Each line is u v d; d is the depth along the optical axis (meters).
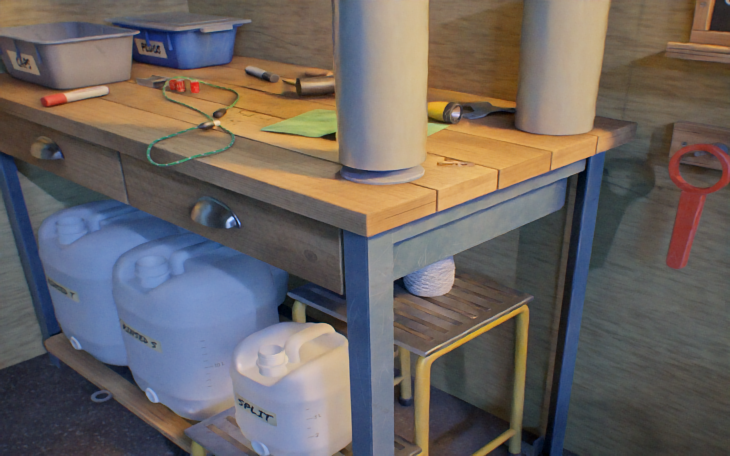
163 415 1.504
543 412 1.570
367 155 0.896
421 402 1.213
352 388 1.025
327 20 1.560
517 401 1.451
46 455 1.560
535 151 1.039
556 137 1.104
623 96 1.188
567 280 1.350
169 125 1.184
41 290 1.801
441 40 1.384
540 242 1.407
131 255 1.419
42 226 1.588
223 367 1.390
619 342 1.373
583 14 1.025
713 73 1.084
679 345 1.291
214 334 1.350
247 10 1.717
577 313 1.346
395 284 1.372
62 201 1.817
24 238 1.727
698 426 1.327
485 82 1.354
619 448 1.468
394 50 0.835
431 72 1.428
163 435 1.617
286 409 1.123
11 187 1.666
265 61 1.708
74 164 1.351
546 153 1.032
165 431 1.459
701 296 1.229
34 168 1.742
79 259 1.501
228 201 1.056
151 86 1.452
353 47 0.839
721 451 1.315
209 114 1.249
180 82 1.395
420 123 0.899
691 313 1.253
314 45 1.614
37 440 1.605
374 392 1.002
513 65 1.302
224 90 1.422
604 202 1.284
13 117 1.456
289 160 1.009
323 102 1.324
